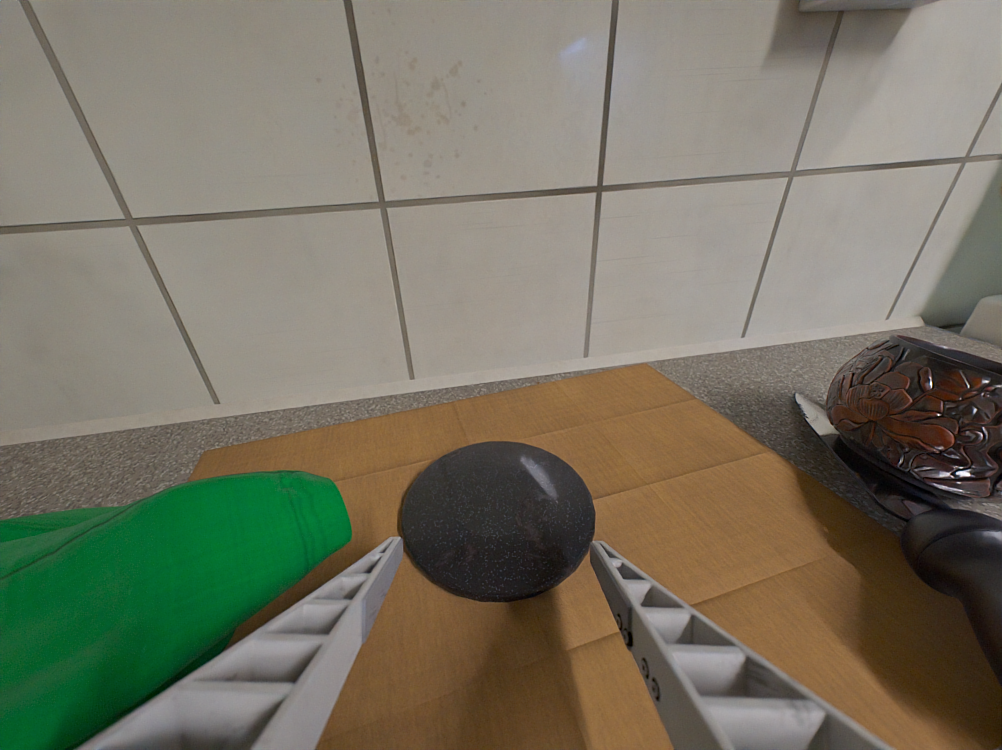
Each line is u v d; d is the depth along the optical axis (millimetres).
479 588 157
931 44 263
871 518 184
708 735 68
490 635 148
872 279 346
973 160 308
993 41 268
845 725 69
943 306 374
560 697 130
